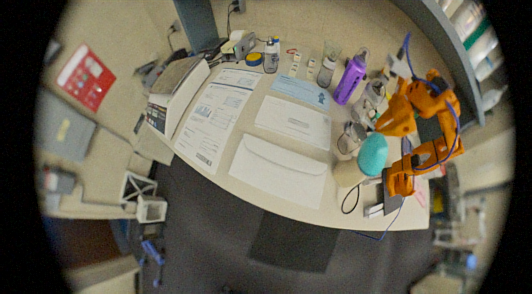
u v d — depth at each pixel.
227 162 0.288
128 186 0.503
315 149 0.304
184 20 0.269
